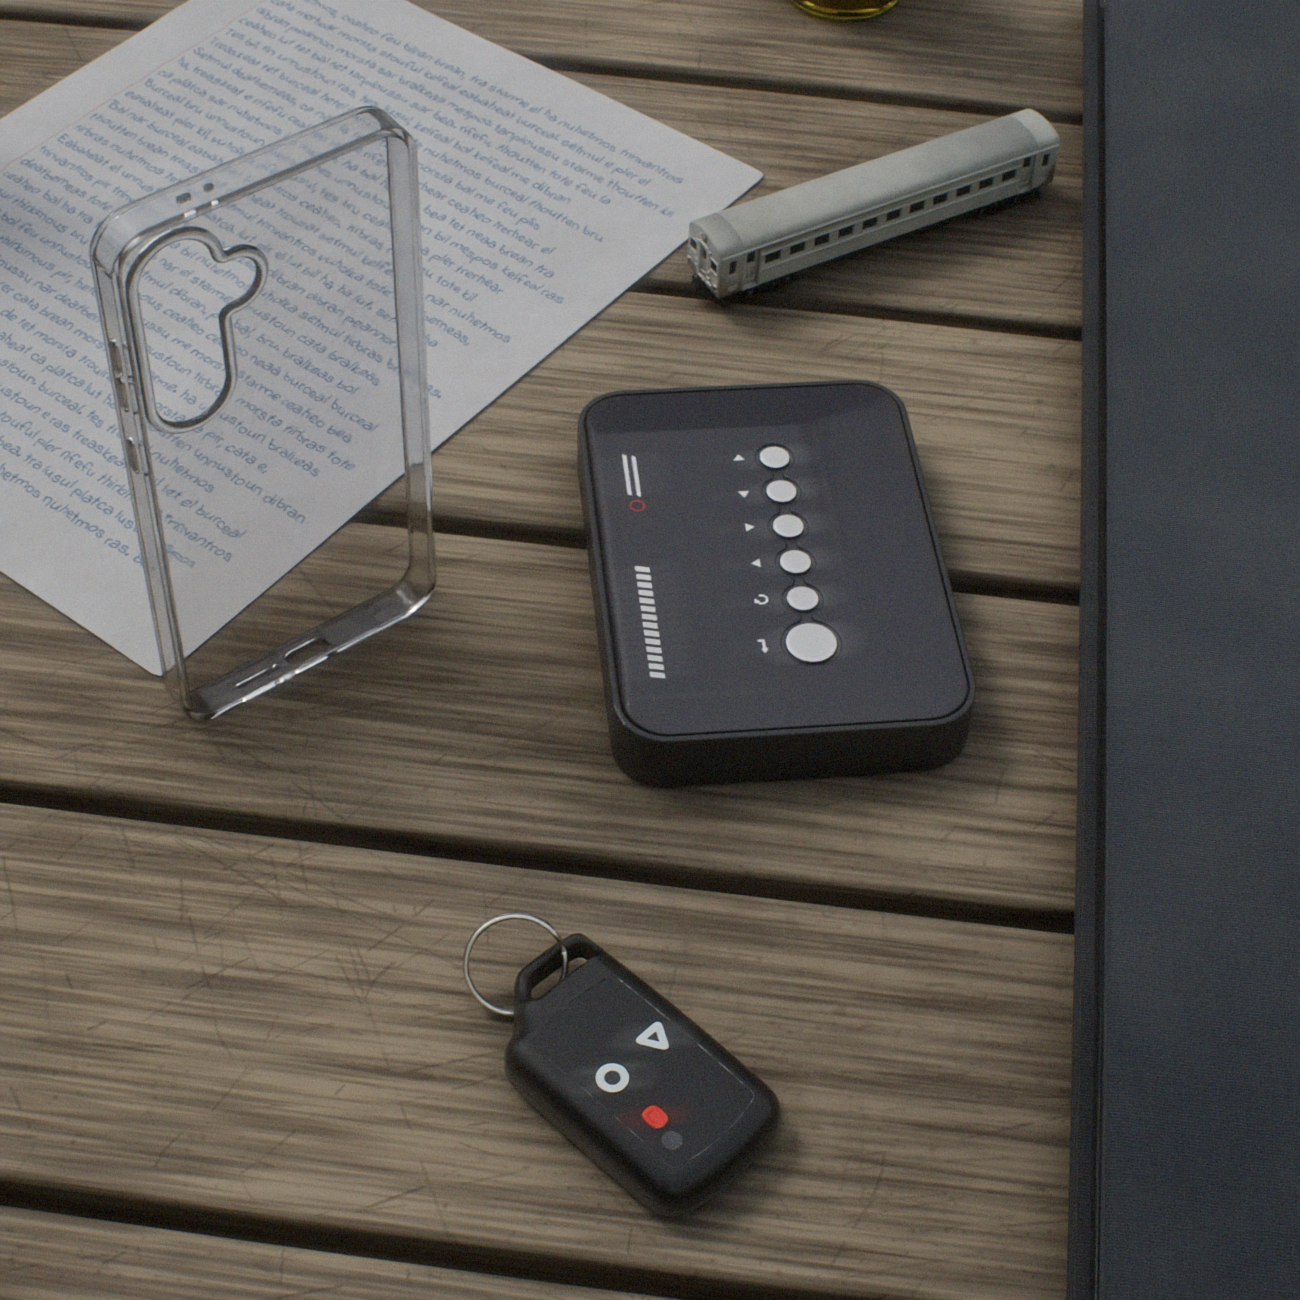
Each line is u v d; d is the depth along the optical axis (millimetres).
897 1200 556
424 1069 576
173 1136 562
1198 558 665
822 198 752
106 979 590
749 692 627
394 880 612
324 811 625
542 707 650
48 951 595
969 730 649
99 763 633
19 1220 547
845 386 706
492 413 724
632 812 628
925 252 778
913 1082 577
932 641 641
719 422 693
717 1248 547
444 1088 573
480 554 686
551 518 696
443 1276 541
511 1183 557
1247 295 739
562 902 609
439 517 698
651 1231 550
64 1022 581
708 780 632
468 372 734
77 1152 559
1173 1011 568
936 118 825
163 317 746
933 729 625
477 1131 565
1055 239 785
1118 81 810
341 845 631
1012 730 649
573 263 768
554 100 824
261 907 605
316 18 853
